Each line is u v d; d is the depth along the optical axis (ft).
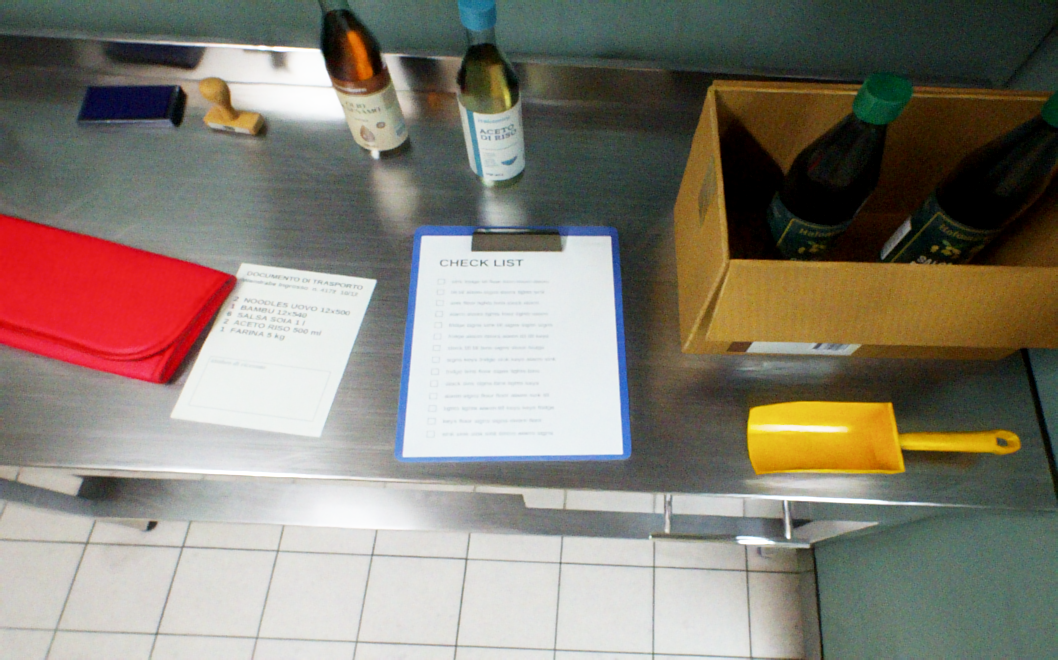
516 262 2.473
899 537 3.450
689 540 2.389
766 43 2.640
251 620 4.590
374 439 2.188
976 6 2.447
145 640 4.514
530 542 4.872
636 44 2.669
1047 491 2.196
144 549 4.758
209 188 2.581
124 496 4.200
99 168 2.602
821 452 2.212
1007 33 2.552
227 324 2.335
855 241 2.560
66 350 2.209
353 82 2.266
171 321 2.227
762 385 2.317
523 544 4.864
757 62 2.731
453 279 2.433
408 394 2.241
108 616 4.568
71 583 4.649
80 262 2.314
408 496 4.262
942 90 2.020
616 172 2.683
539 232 2.480
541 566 4.804
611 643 4.609
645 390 2.294
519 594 4.720
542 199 2.614
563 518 4.239
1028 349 2.560
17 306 2.225
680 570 4.827
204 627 4.561
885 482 2.189
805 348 2.291
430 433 2.188
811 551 4.607
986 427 2.282
